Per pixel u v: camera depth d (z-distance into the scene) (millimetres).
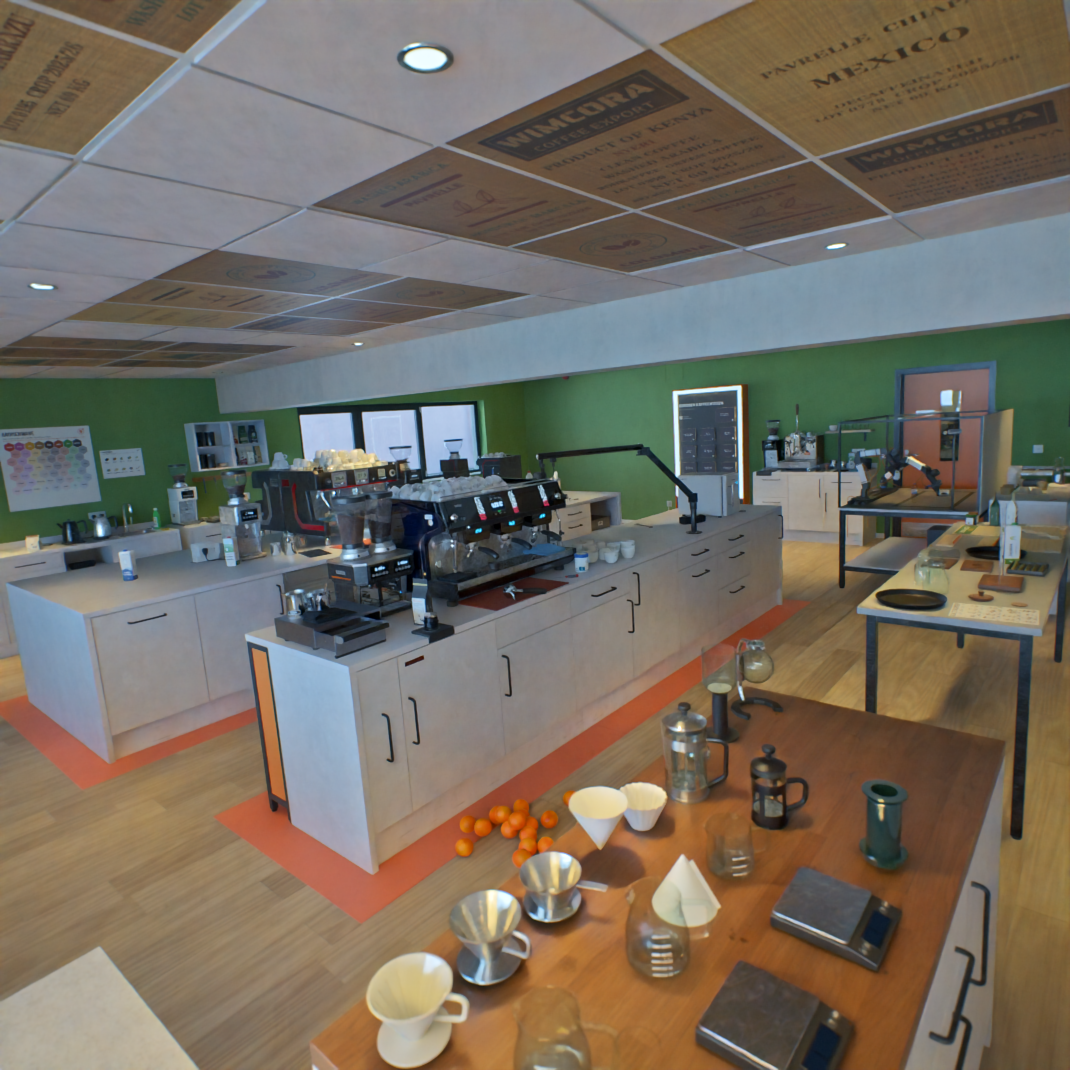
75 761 3995
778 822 1465
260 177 1864
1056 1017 1970
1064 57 1507
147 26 1173
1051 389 7352
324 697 2809
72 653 4041
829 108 1691
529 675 3499
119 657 3940
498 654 3311
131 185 1859
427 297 3842
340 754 2802
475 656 3191
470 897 1188
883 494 6908
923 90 1625
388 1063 987
